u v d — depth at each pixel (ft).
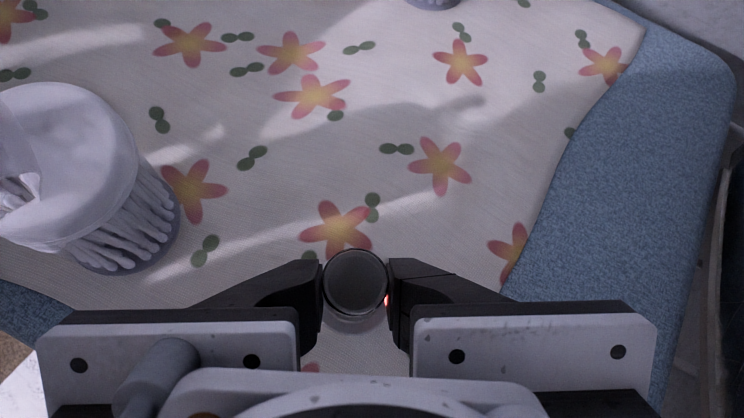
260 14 0.974
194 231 0.791
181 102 0.877
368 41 0.985
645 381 0.282
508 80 0.995
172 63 0.905
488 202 0.881
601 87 1.019
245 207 0.818
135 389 0.222
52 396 0.266
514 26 1.053
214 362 0.266
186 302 0.746
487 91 0.977
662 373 0.811
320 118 0.902
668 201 0.940
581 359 0.276
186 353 0.253
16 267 0.732
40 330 0.709
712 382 0.852
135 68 0.890
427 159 0.900
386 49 0.983
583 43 1.059
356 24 0.997
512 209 0.882
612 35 1.080
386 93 0.943
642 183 0.947
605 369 0.279
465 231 0.854
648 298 0.857
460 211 0.867
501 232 0.862
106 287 0.739
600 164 0.951
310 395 0.185
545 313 0.286
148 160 0.827
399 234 0.837
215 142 0.856
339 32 0.984
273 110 0.896
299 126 0.890
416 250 0.829
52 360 0.261
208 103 0.883
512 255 0.848
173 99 0.877
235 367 0.267
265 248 0.797
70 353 0.261
